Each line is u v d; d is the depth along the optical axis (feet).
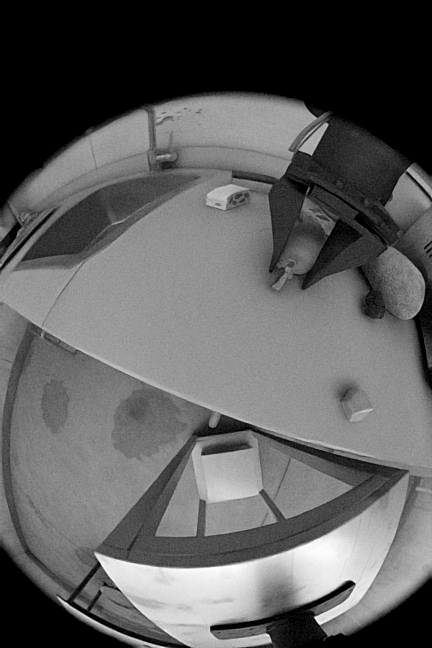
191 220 0.487
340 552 0.261
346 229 0.241
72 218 0.660
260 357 0.388
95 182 0.677
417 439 0.405
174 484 0.950
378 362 0.438
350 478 0.607
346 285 0.496
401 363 0.462
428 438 0.418
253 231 0.500
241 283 0.429
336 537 0.277
